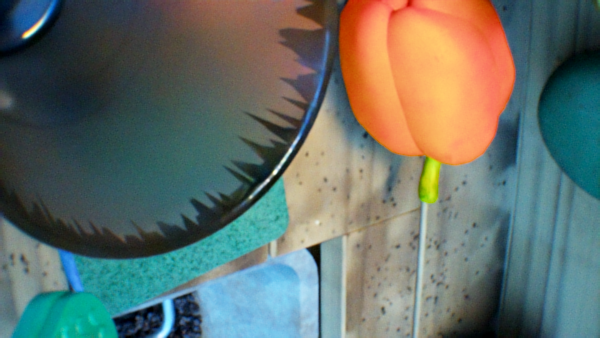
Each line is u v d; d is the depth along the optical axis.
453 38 0.311
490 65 0.326
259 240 0.333
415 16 0.309
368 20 0.317
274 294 0.442
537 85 0.451
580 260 0.453
